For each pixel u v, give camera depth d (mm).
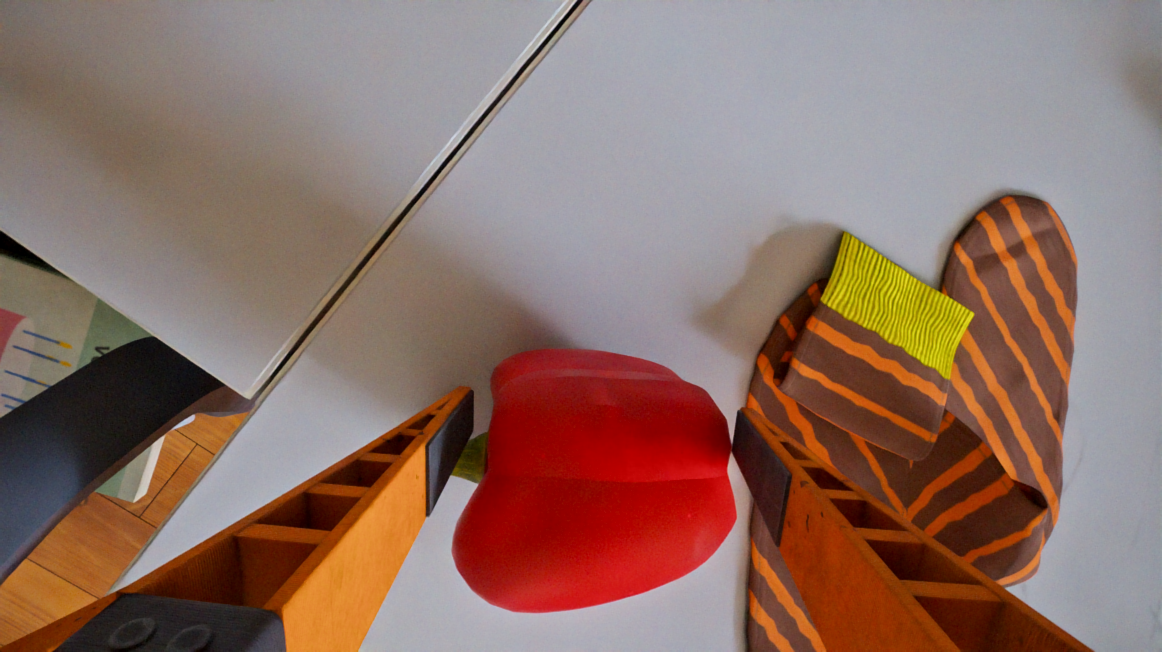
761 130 190
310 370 177
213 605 62
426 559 193
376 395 181
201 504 177
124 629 57
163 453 862
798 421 205
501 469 132
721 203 191
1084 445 237
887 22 191
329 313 175
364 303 176
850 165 197
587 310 189
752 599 217
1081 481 240
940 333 209
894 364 198
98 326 349
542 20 172
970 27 197
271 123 164
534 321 187
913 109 198
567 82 176
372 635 194
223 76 160
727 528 143
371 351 179
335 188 170
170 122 159
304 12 161
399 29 166
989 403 221
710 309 197
